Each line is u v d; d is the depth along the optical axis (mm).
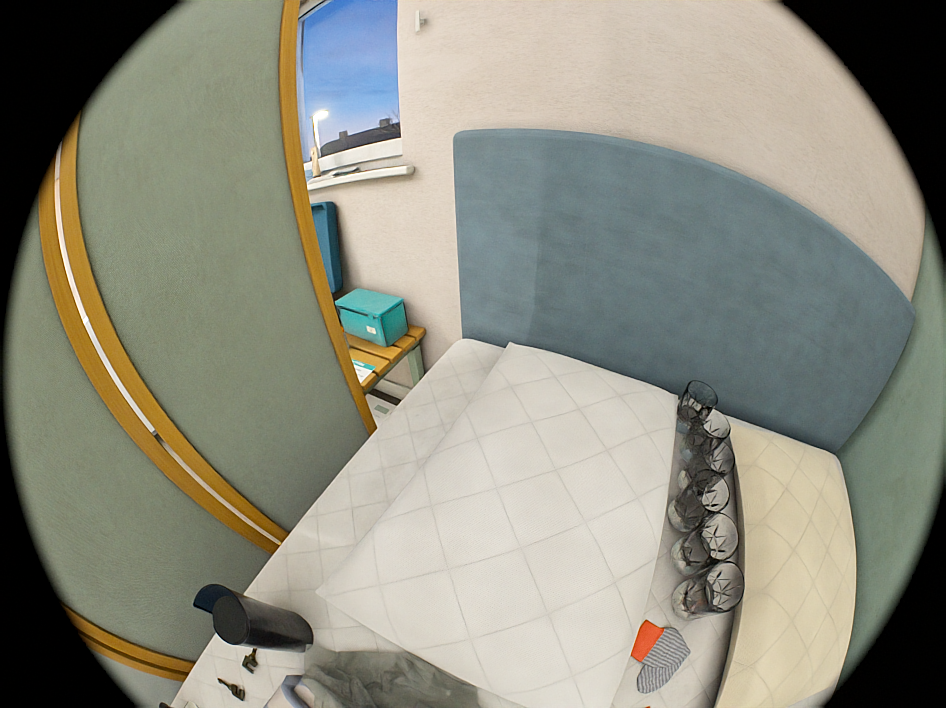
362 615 277
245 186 315
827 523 219
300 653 251
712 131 325
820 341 361
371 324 914
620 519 332
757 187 303
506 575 290
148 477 243
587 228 538
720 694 125
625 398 496
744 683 108
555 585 275
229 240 331
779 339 433
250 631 169
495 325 801
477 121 537
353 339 998
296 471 604
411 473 524
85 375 130
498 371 581
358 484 502
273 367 495
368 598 279
